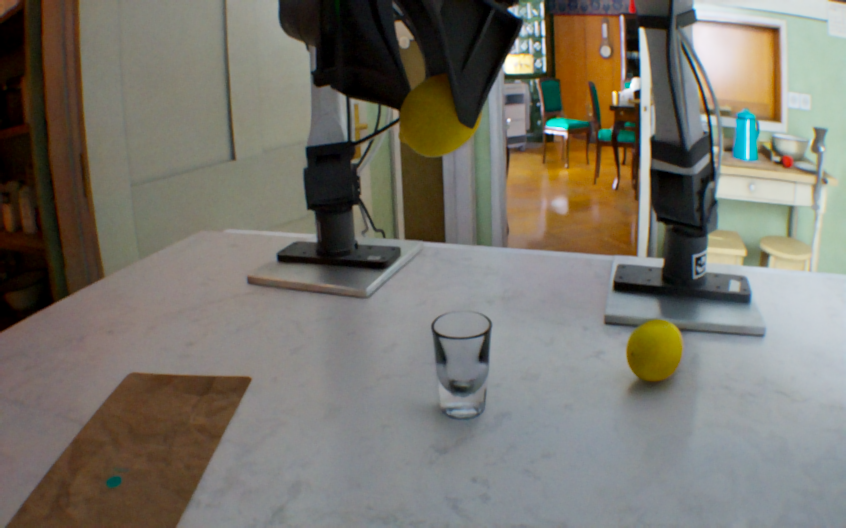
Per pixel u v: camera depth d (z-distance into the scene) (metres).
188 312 0.764
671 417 0.471
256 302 0.788
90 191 1.121
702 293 0.670
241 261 0.963
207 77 1.338
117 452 0.456
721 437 0.430
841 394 0.442
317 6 0.483
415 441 0.480
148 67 1.200
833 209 2.770
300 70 1.576
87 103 1.075
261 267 0.889
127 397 0.547
